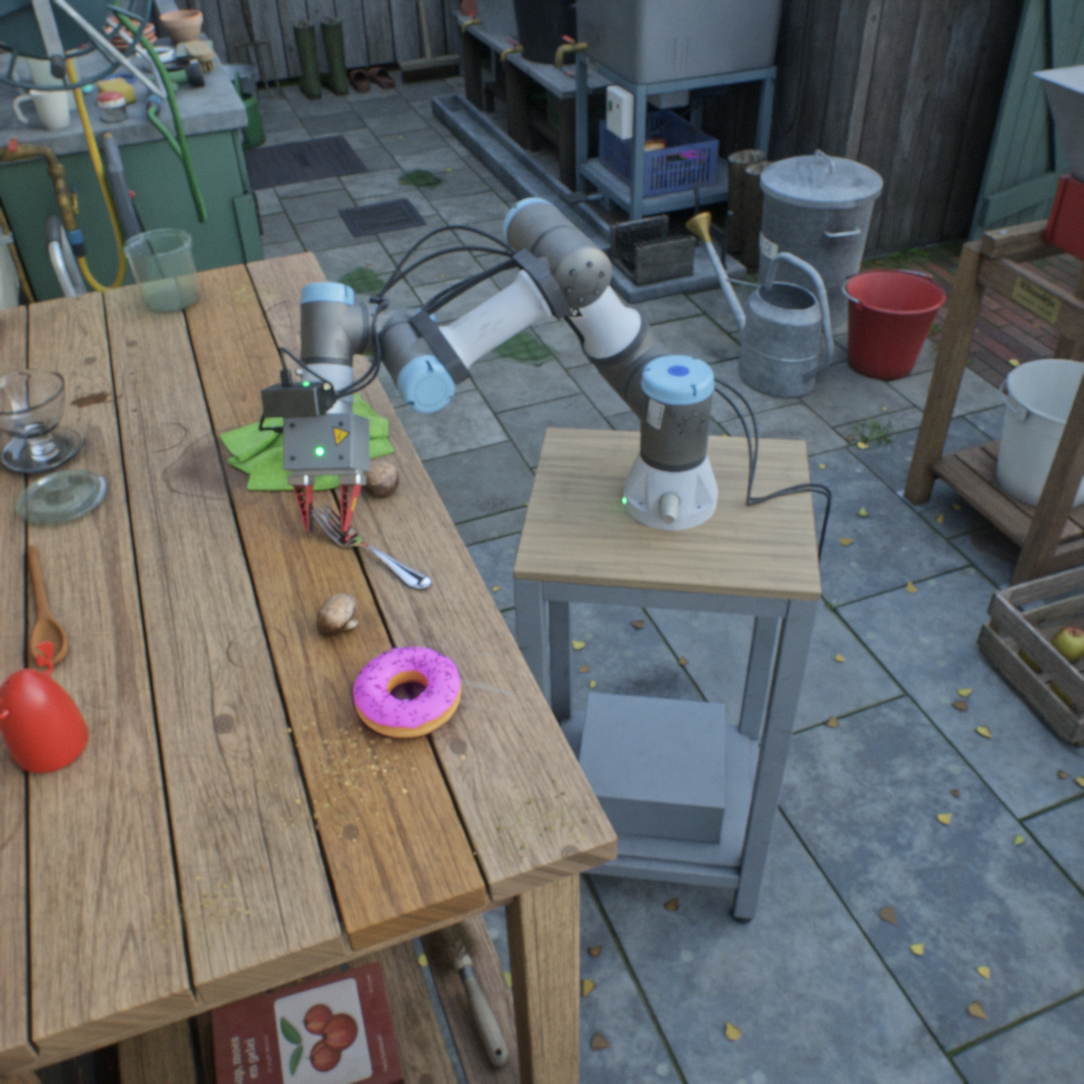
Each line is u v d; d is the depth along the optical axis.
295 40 5.344
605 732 1.803
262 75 5.649
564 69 4.267
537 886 0.907
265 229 4.178
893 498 2.696
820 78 3.519
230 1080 1.331
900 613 2.367
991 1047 1.609
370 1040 1.368
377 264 3.885
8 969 0.826
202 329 1.660
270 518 1.274
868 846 1.898
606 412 3.052
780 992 1.691
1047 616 2.262
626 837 1.755
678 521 1.379
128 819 0.937
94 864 0.901
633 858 1.737
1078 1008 1.651
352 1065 1.343
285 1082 1.328
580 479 1.481
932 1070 1.584
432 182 4.513
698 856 1.722
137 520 1.279
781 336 2.971
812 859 1.882
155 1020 0.822
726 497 1.439
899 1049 1.611
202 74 2.686
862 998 1.677
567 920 1.002
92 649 1.107
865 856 1.882
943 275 3.688
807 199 3.087
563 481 1.479
